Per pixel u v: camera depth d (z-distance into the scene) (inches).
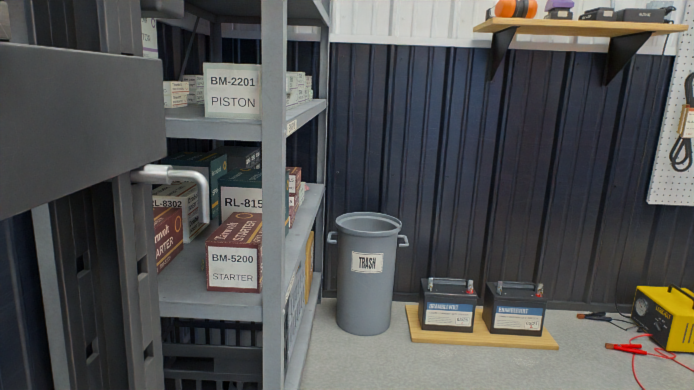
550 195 73.05
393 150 72.97
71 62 13.64
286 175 46.21
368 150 73.00
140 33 18.89
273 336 33.50
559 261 76.33
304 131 72.75
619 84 69.36
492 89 70.19
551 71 69.26
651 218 74.12
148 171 18.66
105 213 20.67
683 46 66.33
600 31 60.67
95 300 21.23
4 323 30.82
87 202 20.23
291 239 47.15
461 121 71.50
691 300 68.85
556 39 68.15
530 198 73.92
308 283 66.41
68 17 18.34
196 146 65.50
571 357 64.03
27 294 32.88
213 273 34.79
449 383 57.38
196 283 36.34
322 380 56.96
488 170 73.19
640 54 68.23
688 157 67.81
